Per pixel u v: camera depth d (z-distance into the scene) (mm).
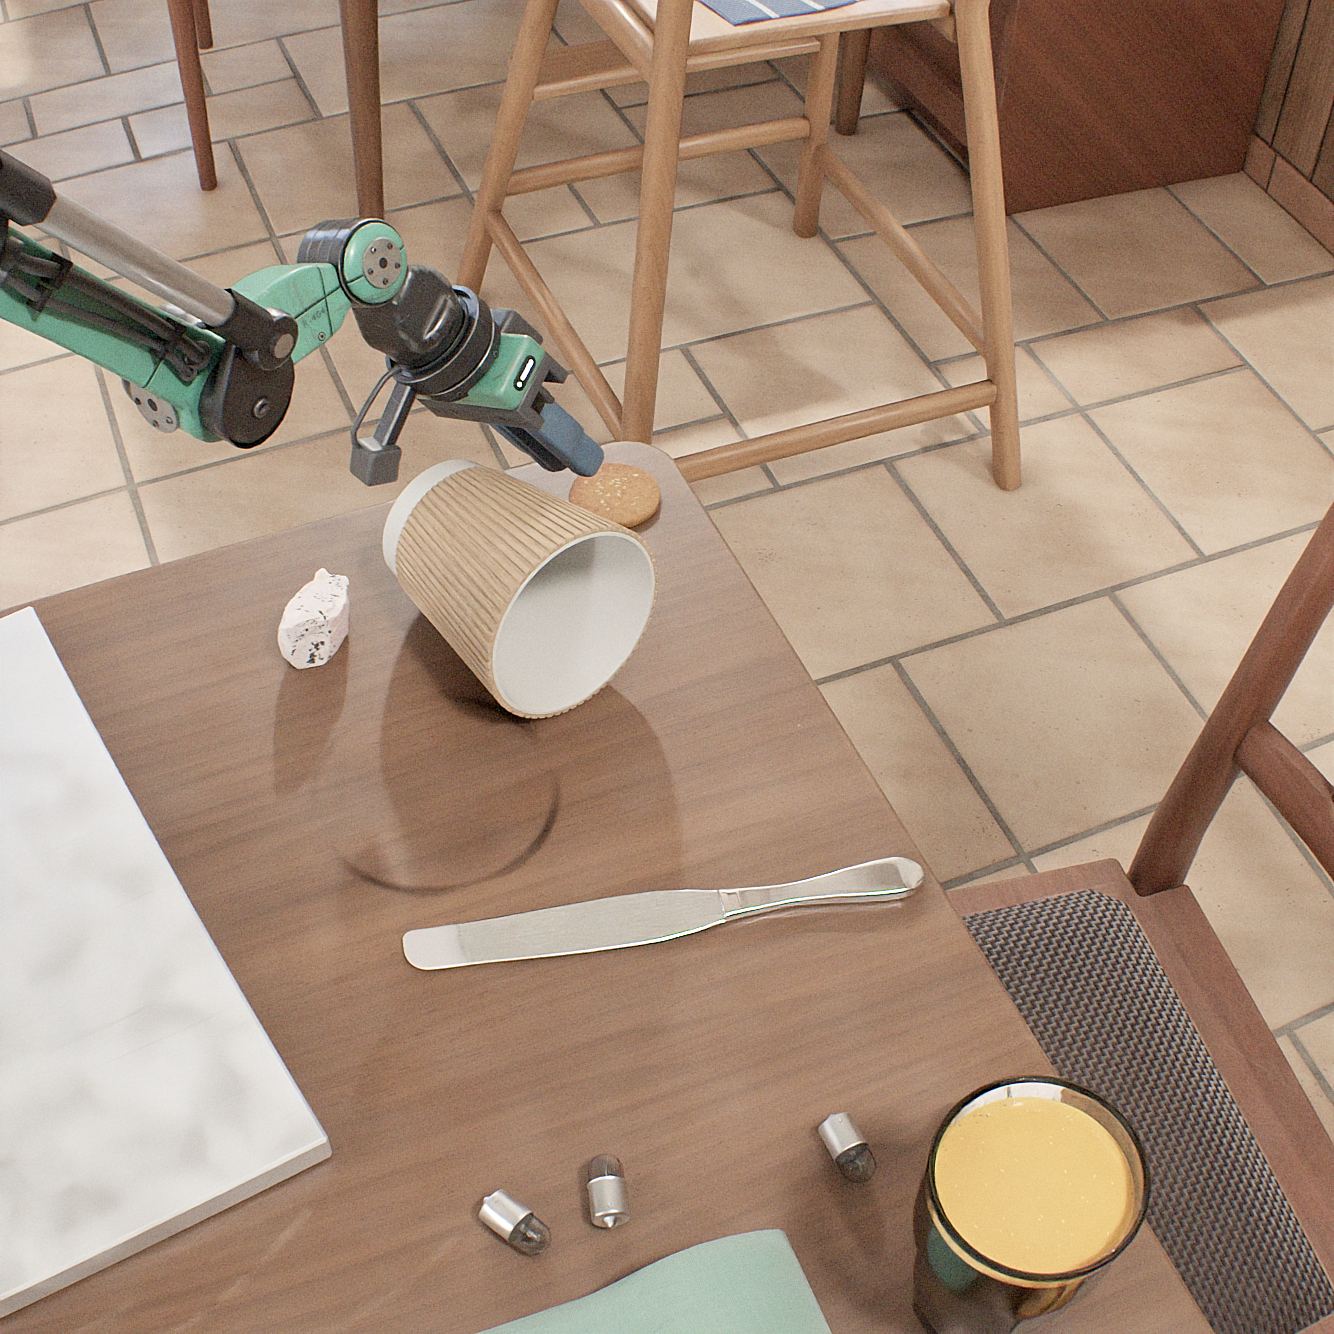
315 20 2796
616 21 1709
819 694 907
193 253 2355
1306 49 2397
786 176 2530
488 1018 775
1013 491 2111
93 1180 690
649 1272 676
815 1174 732
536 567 821
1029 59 2296
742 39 1670
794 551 2026
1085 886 1187
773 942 808
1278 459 2180
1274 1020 1642
